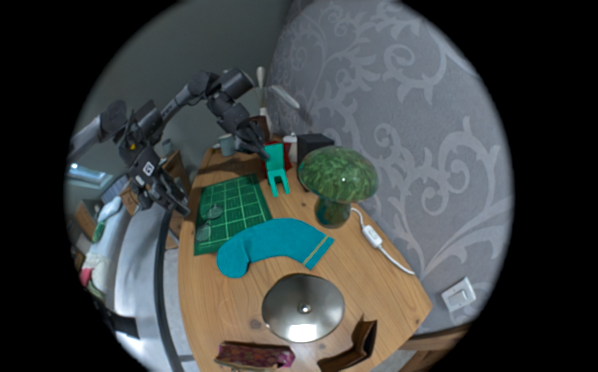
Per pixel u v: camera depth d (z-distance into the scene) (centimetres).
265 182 48.2
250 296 20.4
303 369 7.3
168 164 77.0
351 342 11.0
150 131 13.7
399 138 20.9
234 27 23.6
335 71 28.2
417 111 13.5
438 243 14.1
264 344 12.3
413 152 18.6
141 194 36.0
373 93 21.7
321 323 9.5
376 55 13.1
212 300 18.4
